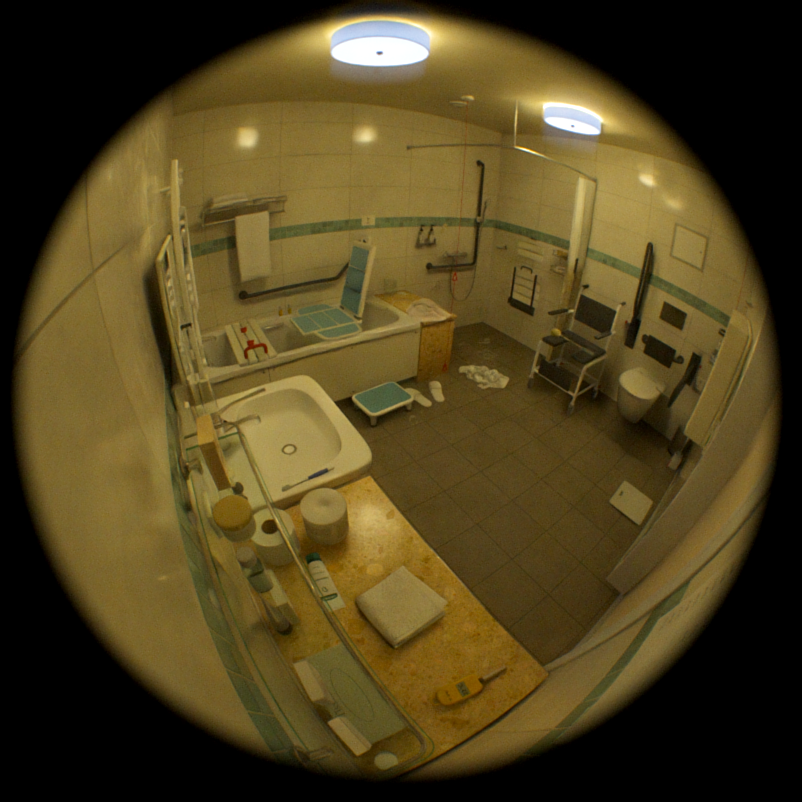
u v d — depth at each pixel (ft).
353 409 8.848
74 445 0.445
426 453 7.666
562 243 9.582
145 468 0.952
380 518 2.946
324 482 3.510
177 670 0.423
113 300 0.939
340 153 7.494
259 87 4.346
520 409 9.117
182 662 0.473
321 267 9.137
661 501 5.756
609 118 4.277
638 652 0.755
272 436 4.590
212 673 0.589
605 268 8.594
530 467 7.350
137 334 1.341
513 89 4.413
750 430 2.369
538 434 8.283
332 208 8.332
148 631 0.419
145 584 0.540
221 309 8.108
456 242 11.181
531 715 1.088
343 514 2.592
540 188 9.354
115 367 0.874
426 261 10.956
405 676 1.779
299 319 8.644
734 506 1.957
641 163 5.983
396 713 0.756
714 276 5.531
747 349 2.736
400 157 8.404
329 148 7.257
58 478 0.341
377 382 9.161
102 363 0.738
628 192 6.836
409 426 8.398
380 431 8.208
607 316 8.395
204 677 0.524
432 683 1.730
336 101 6.402
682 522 3.433
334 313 8.994
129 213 1.242
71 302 0.518
